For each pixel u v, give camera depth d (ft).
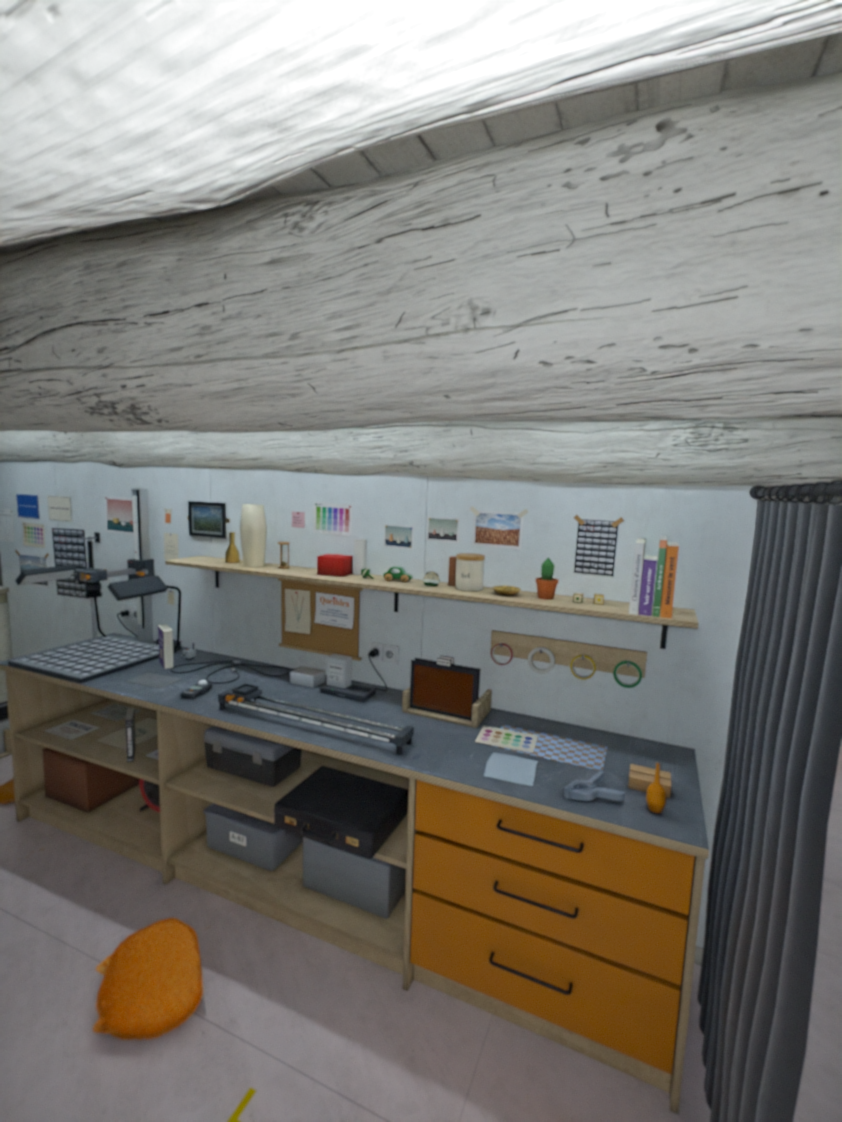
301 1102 5.200
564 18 0.691
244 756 7.730
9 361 5.336
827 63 2.792
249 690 7.062
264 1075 5.420
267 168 1.029
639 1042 5.295
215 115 0.881
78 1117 5.047
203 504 9.177
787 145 2.778
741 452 5.803
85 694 10.034
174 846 7.929
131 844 8.117
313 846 7.213
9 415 6.052
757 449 5.737
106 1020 5.685
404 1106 5.194
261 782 7.661
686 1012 5.071
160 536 9.755
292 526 8.556
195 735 8.095
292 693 7.790
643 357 3.292
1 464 11.329
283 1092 5.278
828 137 2.707
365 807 6.627
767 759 3.993
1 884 7.804
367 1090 5.317
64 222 1.252
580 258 3.218
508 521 7.147
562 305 3.302
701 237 2.984
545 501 6.925
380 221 3.693
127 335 4.707
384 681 8.226
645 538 6.502
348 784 7.120
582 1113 5.197
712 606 6.302
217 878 7.475
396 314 3.735
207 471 9.130
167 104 0.870
